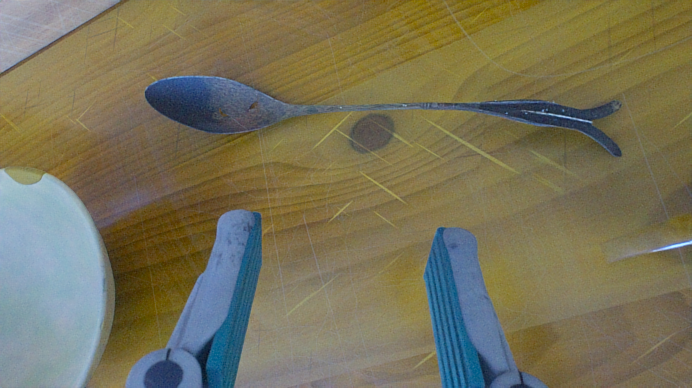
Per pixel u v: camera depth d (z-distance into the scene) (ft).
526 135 0.749
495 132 0.767
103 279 0.778
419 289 0.771
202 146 0.981
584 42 0.739
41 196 0.926
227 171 0.948
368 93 0.862
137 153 1.044
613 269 0.675
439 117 0.805
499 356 0.450
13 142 1.205
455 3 0.828
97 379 0.983
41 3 1.091
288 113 0.893
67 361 0.953
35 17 1.123
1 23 1.116
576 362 0.674
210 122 0.943
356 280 0.813
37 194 0.925
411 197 0.801
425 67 0.829
